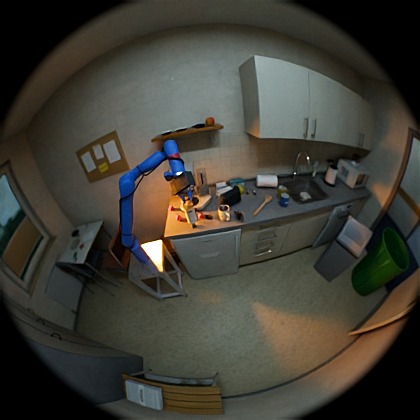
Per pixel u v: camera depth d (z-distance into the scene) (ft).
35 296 1.519
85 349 1.272
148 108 2.862
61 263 2.919
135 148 3.550
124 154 3.594
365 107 1.639
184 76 2.414
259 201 3.800
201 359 2.751
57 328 1.454
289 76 1.726
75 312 3.368
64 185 3.663
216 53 1.991
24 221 2.059
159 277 4.984
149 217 5.354
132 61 1.773
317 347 2.096
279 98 2.132
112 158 3.546
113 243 3.616
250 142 3.829
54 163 2.938
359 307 2.351
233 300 4.363
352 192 3.494
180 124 3.322
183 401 0.939
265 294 4.307
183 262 4.127
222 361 2.640
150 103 2.779
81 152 3.096
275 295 4.183
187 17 0.865
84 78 1.545
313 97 1.984
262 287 4.544
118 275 5.487
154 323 3.823
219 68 2.325
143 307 4.322
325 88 1.723
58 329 1.434
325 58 1.424
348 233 2.904
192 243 3.518
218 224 3.352
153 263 3.342
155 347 3.060
